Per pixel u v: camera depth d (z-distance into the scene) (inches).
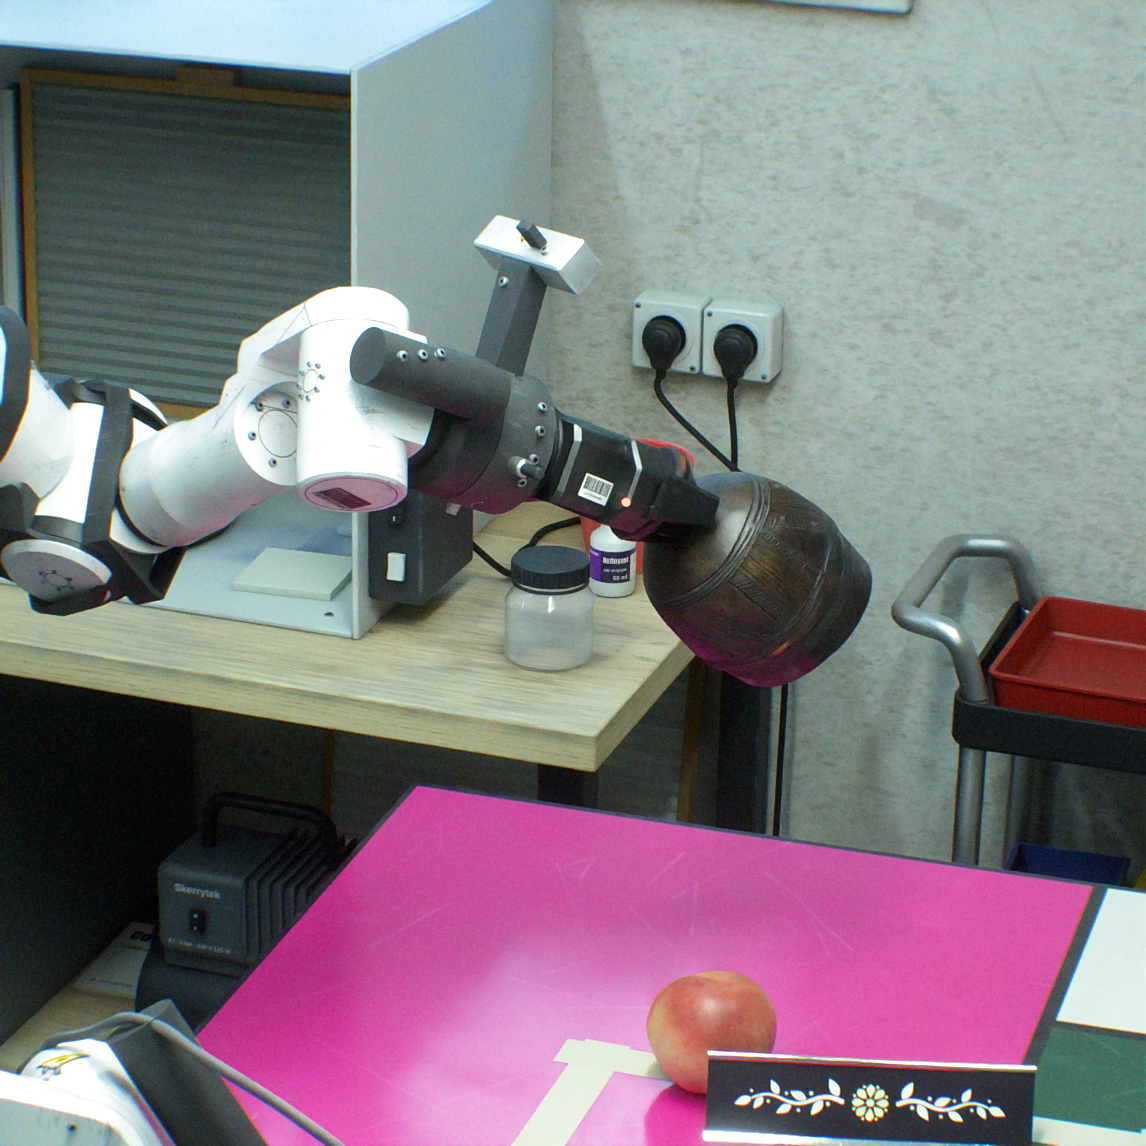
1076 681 118.68
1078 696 114.75
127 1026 57.44
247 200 122.95
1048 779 127.01
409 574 111.30
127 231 125.11
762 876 95.65
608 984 89.37
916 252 121.73
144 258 125.25
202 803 140.12
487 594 116.04
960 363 122.60
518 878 95.20
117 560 82.49
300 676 108.93
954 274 121.53
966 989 89.46
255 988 88.64
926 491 124.73
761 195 122.96
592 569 115.89
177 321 125.60
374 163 107.40
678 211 124.24
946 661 126.77
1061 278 120.24
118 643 111.17
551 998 88.56
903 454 124.54
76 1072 57.13
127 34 109.46
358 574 111.09
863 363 123.86
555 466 80.40
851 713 128.81
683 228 124.41
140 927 134.47
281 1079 84.15
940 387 123.18
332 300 77.41
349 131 120.64
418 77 109.91
